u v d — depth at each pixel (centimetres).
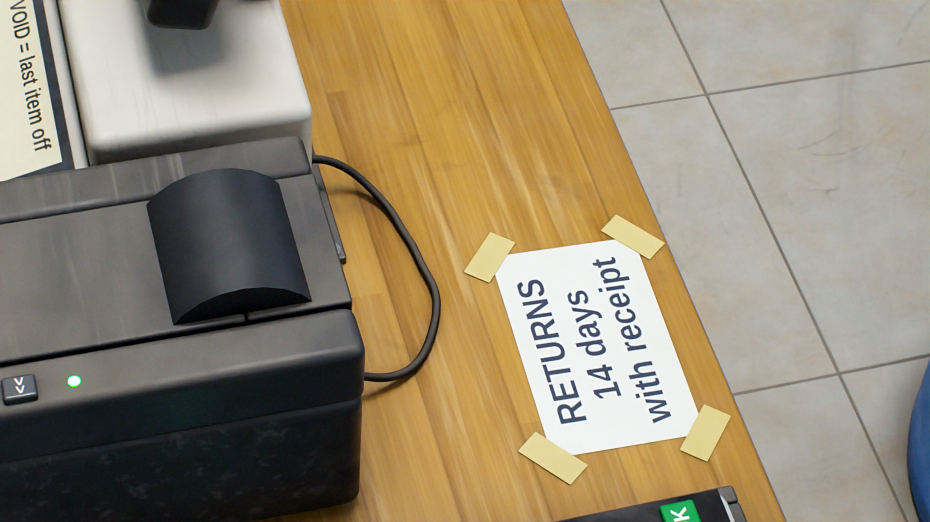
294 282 94.7
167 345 92.9
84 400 90.9
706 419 108.7
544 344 111.3
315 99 122.3
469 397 108.8
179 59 108.3
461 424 107.6
